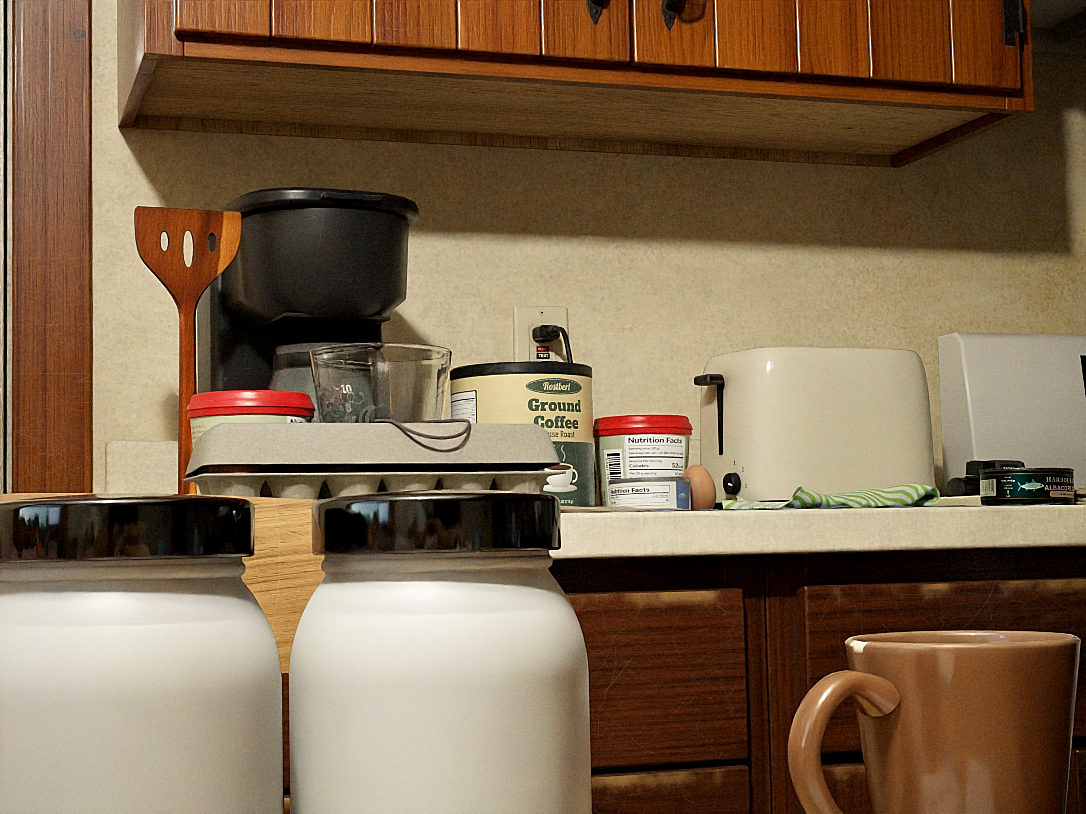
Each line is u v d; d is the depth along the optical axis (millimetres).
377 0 1745
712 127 2099
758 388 1898
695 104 1987
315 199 1689
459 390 1851
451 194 2095
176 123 1992
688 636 1475
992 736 604
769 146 2207
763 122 2079
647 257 2167
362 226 1708
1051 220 2355
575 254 2138
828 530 1495
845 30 1908
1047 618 1585
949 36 1949
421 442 1418
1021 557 1604
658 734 1460
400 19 1751
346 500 431
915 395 1962
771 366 1897
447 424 1437
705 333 2183
